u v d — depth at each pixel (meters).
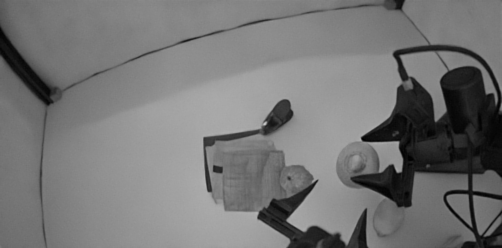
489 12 0.459
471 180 0.217
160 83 0.734
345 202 0.567
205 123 0.669
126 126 0.673
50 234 0.517
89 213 0.557
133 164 0.621
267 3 0.780
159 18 0.692
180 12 0.709
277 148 0.633
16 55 0.501
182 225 0.553
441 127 0.271
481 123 0.215
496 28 0.454
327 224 0.546
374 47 0.780
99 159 0.628
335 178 0.594
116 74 0.762
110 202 0.574
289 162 0.617
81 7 0.534
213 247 0.530
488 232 0.478
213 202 0.577
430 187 0.566
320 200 0.572
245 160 0.604
